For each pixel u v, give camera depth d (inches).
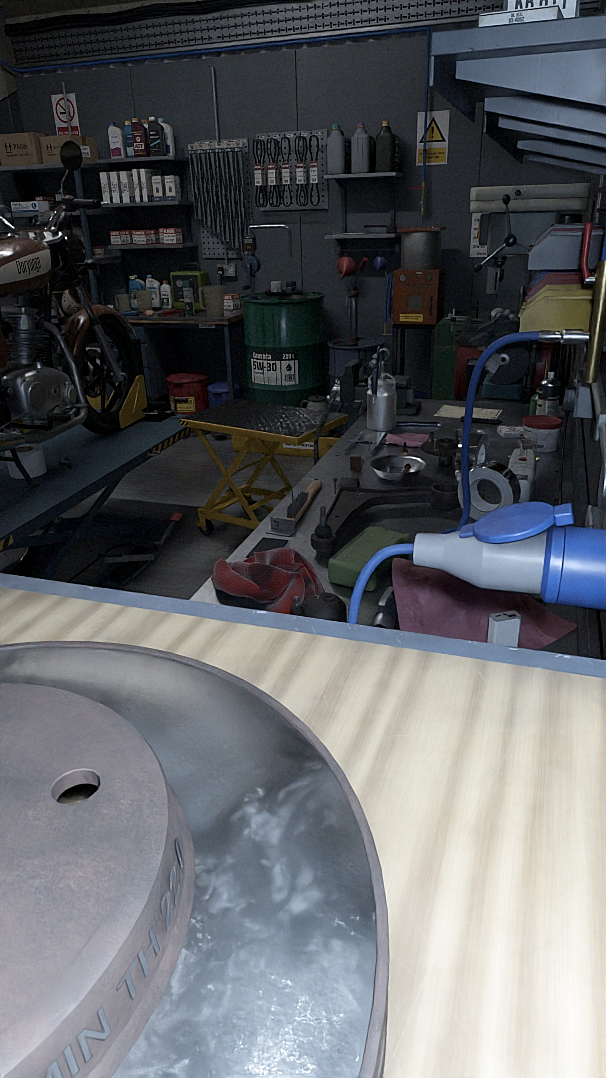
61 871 6.86
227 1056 6.09
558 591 20.35
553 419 82.76
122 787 7.84
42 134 198.15
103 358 138.21
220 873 7.77
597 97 27.58
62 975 5.92
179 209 201.69
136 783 7.89
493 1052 6.89
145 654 11.67
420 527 64.14
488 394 109.64
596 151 65.49
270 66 184.50
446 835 9.27
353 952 6.91
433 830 9.35
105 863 6.93
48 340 122.03
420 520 65.56
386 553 22.34
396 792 9.97
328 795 8.76
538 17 27.16
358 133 176.69
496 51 26.94
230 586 51.88
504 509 21.64
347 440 88.66
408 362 204.86
